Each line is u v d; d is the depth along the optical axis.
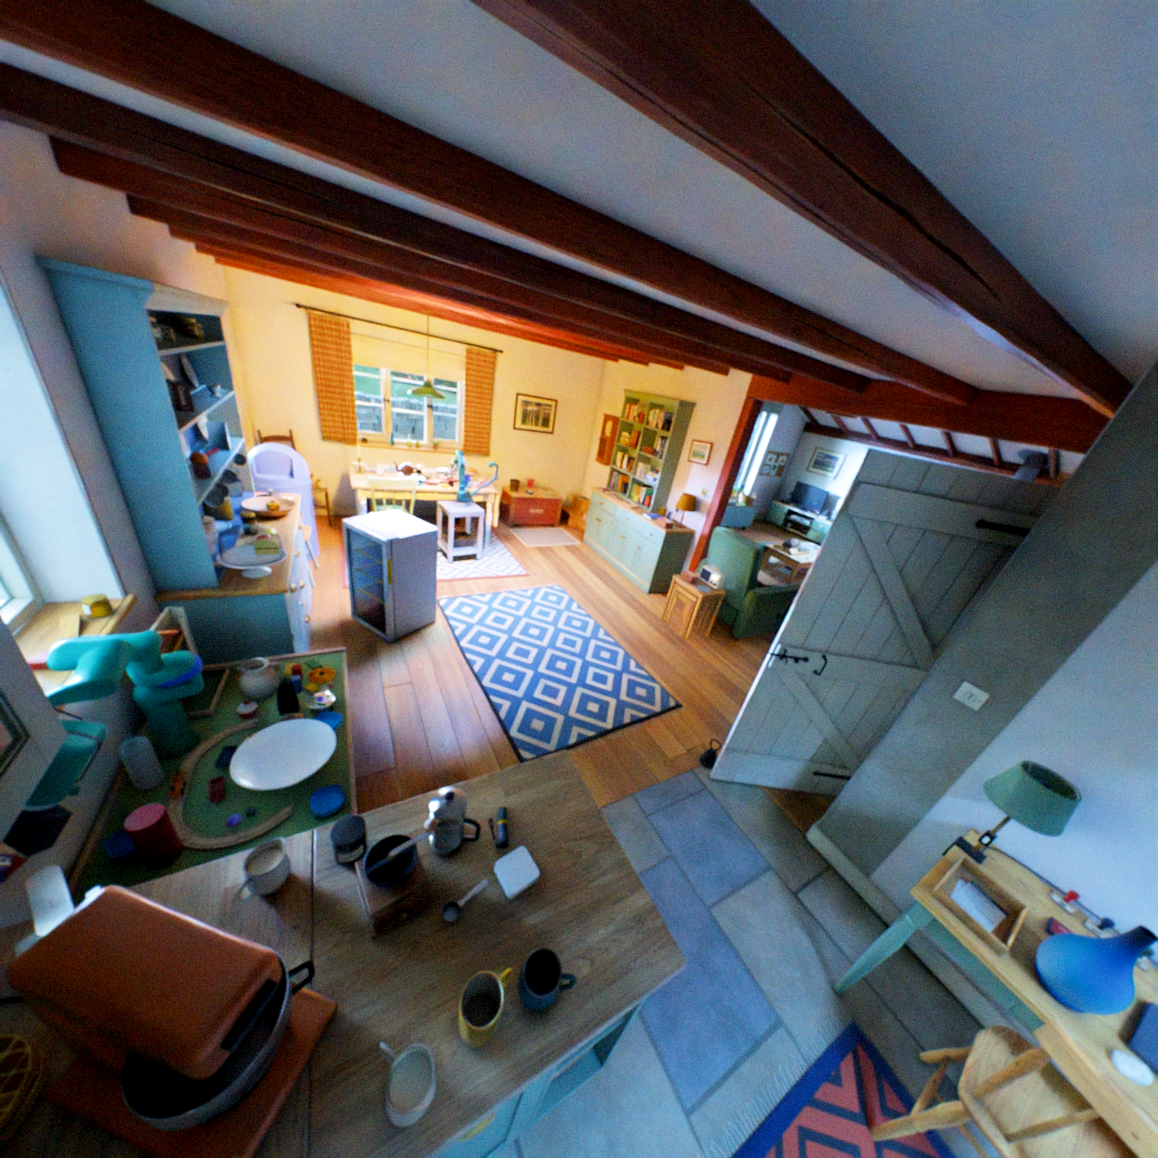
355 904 0.923
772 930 1.859
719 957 1.729
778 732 2.353
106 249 1.667
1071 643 1.403
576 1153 1.224
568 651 3.450
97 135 1.038
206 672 1.832
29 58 0.898
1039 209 0.697
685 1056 1.448
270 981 0.574
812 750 2.416
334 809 1.397
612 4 0.397
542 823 1.169
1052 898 1.440
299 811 1.406
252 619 2.017
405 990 0.815
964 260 0.818
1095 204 0.655
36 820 0.864
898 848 1.919
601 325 2.511
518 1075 0.745
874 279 1.142
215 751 1.539
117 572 1.525
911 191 0.674
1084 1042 1.088
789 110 0.523
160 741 1.458
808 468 8.523
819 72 0.518
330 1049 0.731
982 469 6.216
